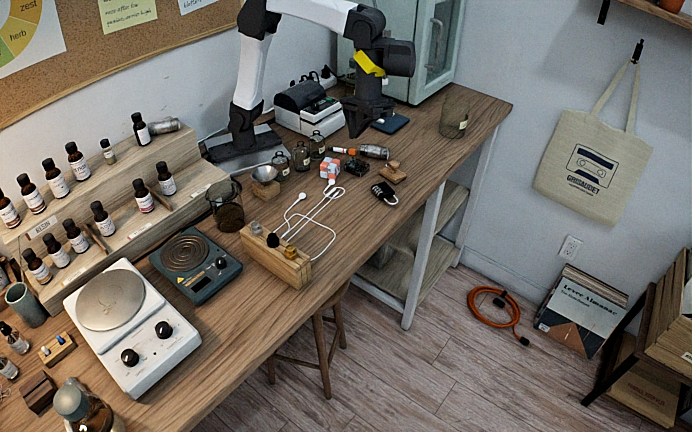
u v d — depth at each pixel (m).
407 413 1.447
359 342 1.676
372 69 0.785
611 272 1.477
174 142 0.912
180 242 0.812
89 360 0.630
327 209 0.940
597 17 1.041
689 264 1.105
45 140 0.760
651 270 1.346
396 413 1.447
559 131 1.308
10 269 0.718
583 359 1.592
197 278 0.748
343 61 1.377
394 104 0.840
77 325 0.621
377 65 0.789
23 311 0.627
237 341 0.683
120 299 0.657
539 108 1.342
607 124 1.204
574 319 1.577
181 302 0.738
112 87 0.845
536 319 1.718
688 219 1.152
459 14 1.267
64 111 0.771
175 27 0.894
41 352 0.611
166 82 0.962
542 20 1.162
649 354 1.107
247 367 0.650
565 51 1.170
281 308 0.738
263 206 0.943
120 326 0.622
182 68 0.981
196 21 0.933
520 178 1.550
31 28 0.617
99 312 0.633
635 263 1.382
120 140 0.927
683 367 1.032
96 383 0.600
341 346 1.636
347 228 0.896
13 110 0.661
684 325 0.972
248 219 0.910
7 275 0.739
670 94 1.008
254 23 0.792
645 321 1.213
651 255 1.318
